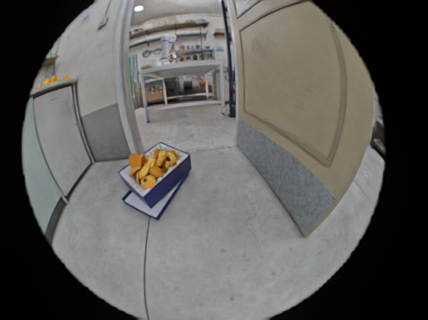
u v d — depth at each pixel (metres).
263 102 0.565
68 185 0.497
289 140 0.431
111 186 0.662
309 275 0.121
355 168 0.130
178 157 0.673
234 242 0.377
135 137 0.938
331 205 0.206
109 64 0.589
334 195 0.202
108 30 0.418
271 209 0.483
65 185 0.462
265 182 0.646
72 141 0.611
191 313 0.101
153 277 0.236
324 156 0.259
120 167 0.856
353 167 0.138
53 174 0.350
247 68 0.619
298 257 0.230
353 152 0.140
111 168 0.844
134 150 0.929
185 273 0.269
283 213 0.446
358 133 0.116
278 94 0.440
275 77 0.423
